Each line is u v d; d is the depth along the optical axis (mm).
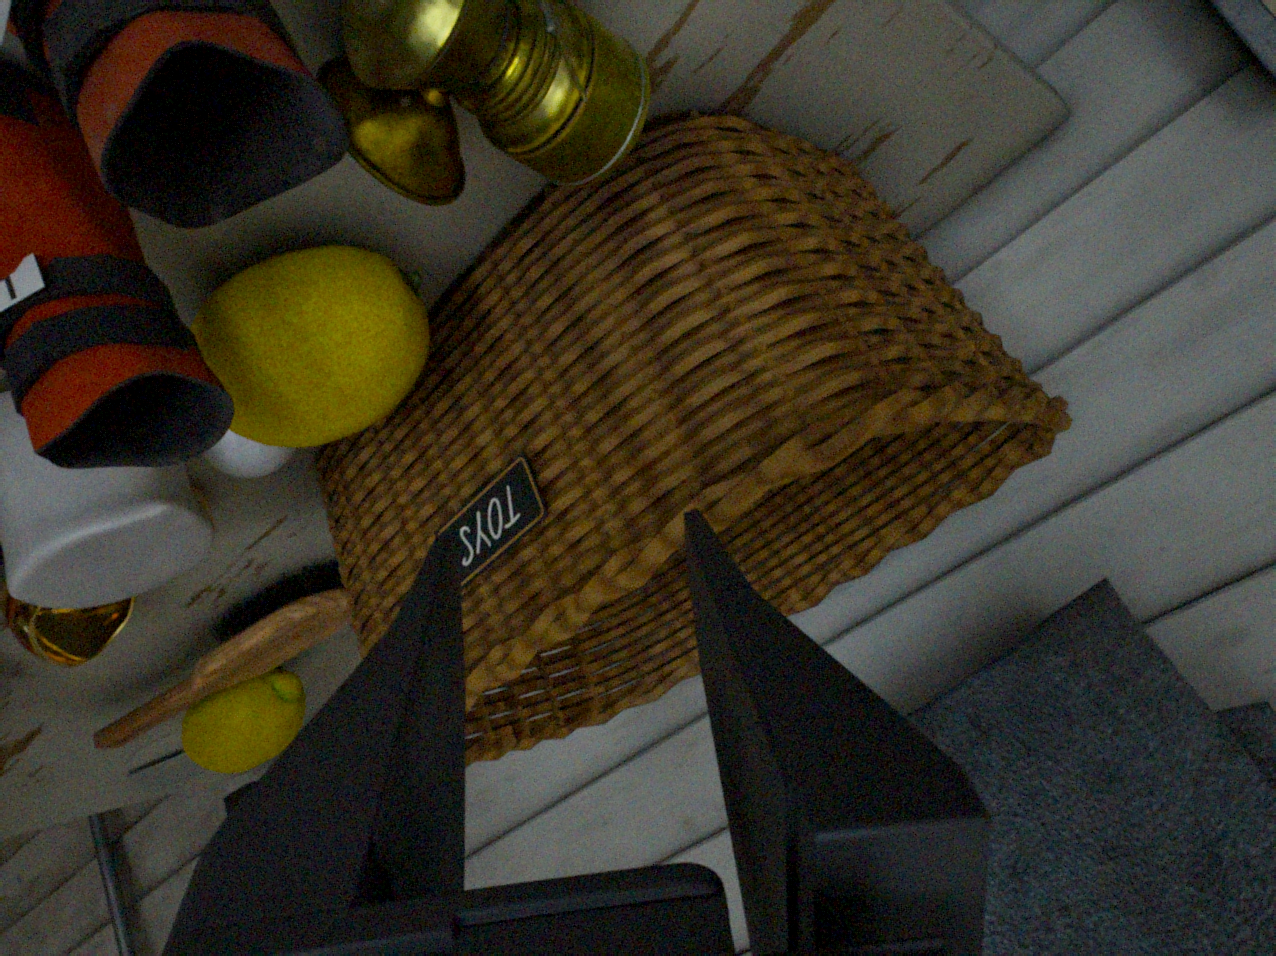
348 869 122
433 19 292
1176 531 592
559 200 451
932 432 576
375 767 137
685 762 785
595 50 334
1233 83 577
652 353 413
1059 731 503
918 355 415
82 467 329
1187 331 588
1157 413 599
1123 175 608
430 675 159
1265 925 456
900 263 478
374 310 396
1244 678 574
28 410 304
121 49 220
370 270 402
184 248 399
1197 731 476
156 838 1224
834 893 126
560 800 868
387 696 149
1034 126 609
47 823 955
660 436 404
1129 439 608
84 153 314
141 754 902
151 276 320
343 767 137
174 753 939
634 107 349
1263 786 461
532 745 639
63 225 304
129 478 417
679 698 793
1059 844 511
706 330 404
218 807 1156
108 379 296
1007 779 524
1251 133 574
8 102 296
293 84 247
